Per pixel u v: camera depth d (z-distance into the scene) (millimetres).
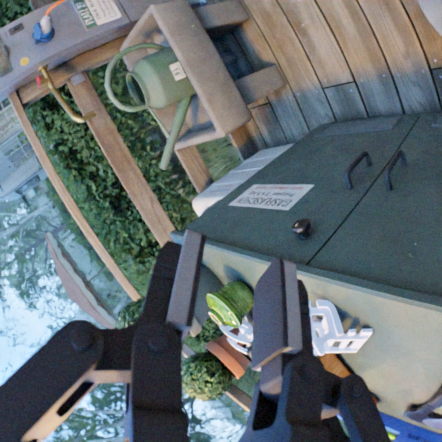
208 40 850
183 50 810
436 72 596
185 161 1286
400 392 367
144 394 58
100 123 1068
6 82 710
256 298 115
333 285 356
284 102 1163
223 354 707
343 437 78
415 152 530
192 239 98
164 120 1178
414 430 372
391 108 810
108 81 836
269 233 555
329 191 579
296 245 480
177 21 784
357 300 334
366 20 664
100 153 2506
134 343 66
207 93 871
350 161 650
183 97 986
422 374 298
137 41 998
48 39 750
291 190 668
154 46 897
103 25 859
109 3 847
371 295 307
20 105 850
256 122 1370
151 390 59
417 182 443
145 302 81
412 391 337
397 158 480
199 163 1324
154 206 1230
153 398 58
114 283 28728
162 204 2921
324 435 57
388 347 333
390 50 675
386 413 452
